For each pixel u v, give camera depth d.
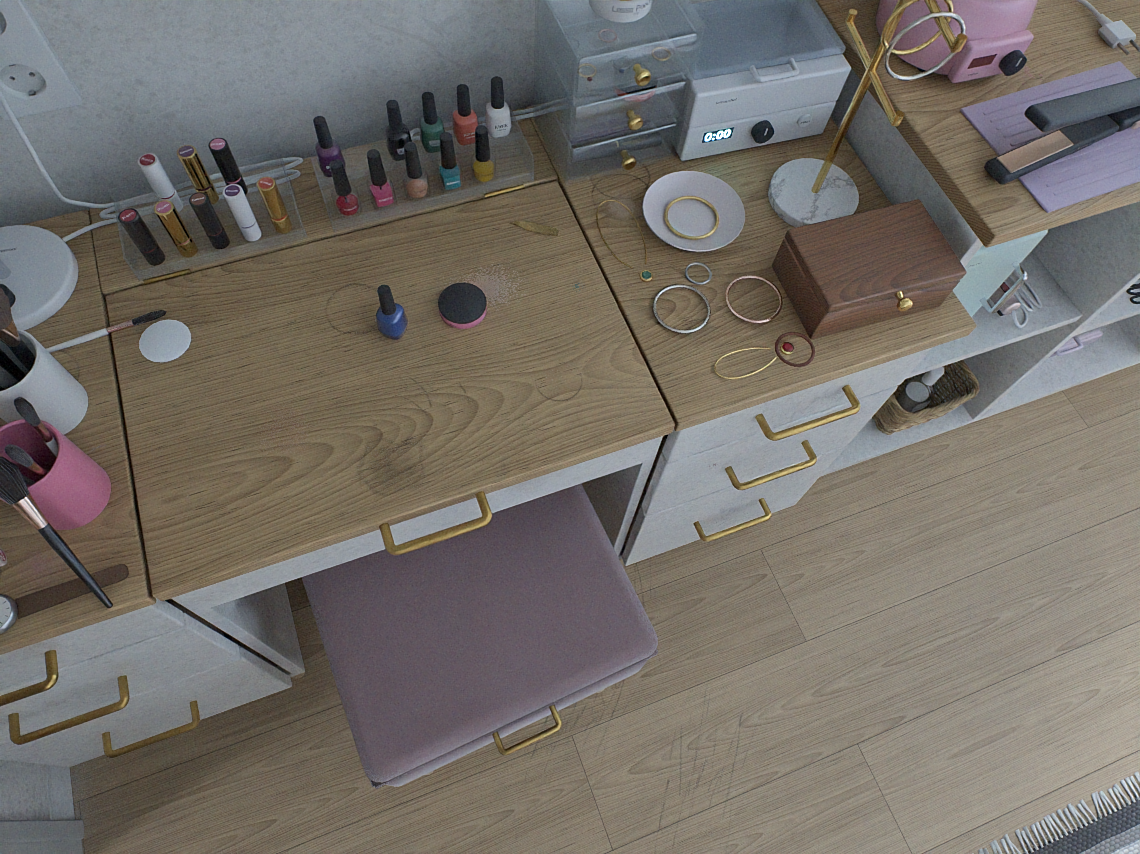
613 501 1.232
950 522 1.629
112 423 0.815
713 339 0.894
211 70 0.886
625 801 1.372
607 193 0.981
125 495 0.781
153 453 0.802
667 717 1.436
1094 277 1.278
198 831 1.322
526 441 0.827
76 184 0.948
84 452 0.799
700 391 0.863
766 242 0.959
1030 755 1.436
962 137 0.912
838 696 1.466
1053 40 0.995
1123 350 1.743
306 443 0.815
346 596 1.031
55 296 0.858
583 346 0.882
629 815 1.362
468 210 0.959
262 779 1.361
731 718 1.440
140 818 1.326
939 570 1.582
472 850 1.328
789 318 0.911
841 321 0.880
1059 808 1.399
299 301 0.890
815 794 1.391
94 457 0.797
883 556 1.590
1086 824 1.386
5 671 0.797
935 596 1.558
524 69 1.039
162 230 0.925
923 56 0.934
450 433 0.827
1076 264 1.303
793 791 1.391
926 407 1.649
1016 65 0.913
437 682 0.989
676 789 1.384
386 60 0.954
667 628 1.506
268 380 0.845
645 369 0.872
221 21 0.843
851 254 0.873
